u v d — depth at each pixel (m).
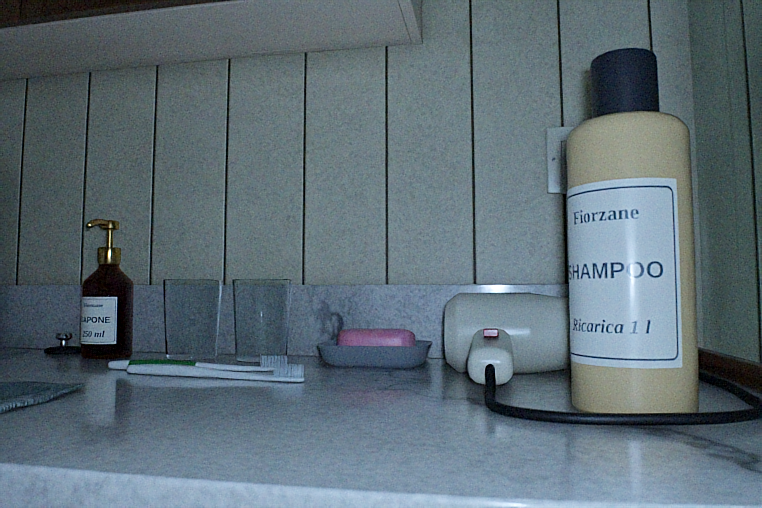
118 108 0.827
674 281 0.352
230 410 0.395
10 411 0.380
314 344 0.740
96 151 0.829
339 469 0.263
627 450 0.290
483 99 0.738
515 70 0.733
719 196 0.681
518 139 0.727
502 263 0.720
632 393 0.349
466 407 0.406
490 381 0.418
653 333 0.348
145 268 0.803
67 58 0.786
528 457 0.280
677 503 0.214
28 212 0.842
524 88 0.730
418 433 0.331
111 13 0.662
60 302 0.807
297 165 0.774
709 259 0.679
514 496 0.226
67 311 0.804
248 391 0.473
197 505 0.244
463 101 0.742
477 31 0.745
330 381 0.528
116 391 0.466
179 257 0.795
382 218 0.750
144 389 0.478
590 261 0.371
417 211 0.743
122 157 0.821
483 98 0.738
